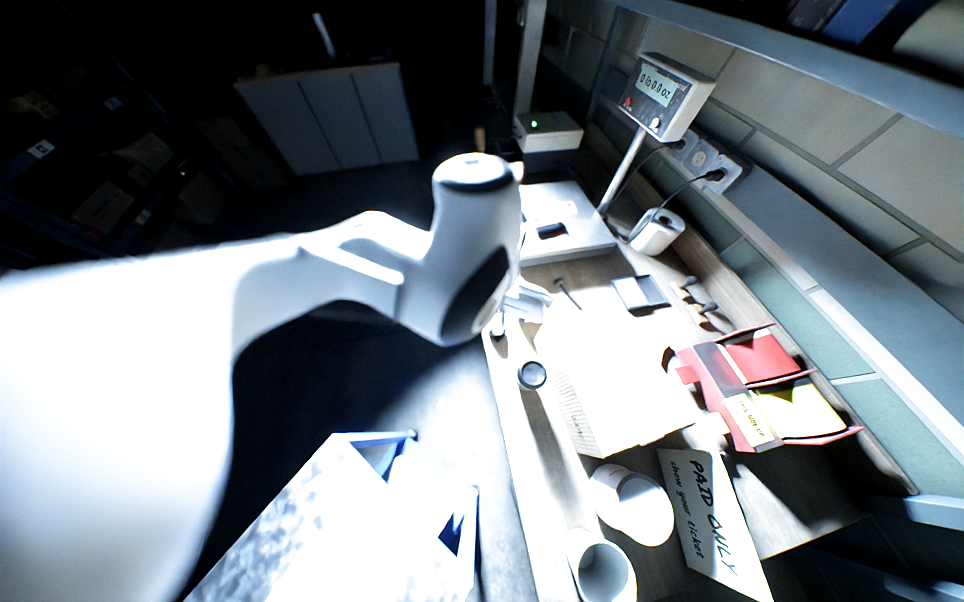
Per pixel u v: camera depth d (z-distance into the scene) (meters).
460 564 0.460
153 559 0.051
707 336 0.640
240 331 0.135
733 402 0.490
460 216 0.185
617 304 0.541
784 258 0.556
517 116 0.985
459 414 1.314
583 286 0.733
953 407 0.338
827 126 0.447
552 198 0.836
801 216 0.491
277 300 0.159
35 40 7.334
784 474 0.471
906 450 0.406
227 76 4.730
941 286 0.351
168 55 6.209
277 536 0.458
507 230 0.214
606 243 0.723
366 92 1.924
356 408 1.333
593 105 1.078
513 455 0.507
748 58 0.546
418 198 2.304
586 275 0.754
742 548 0.340
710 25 0.372
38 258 1.196
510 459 0.503
